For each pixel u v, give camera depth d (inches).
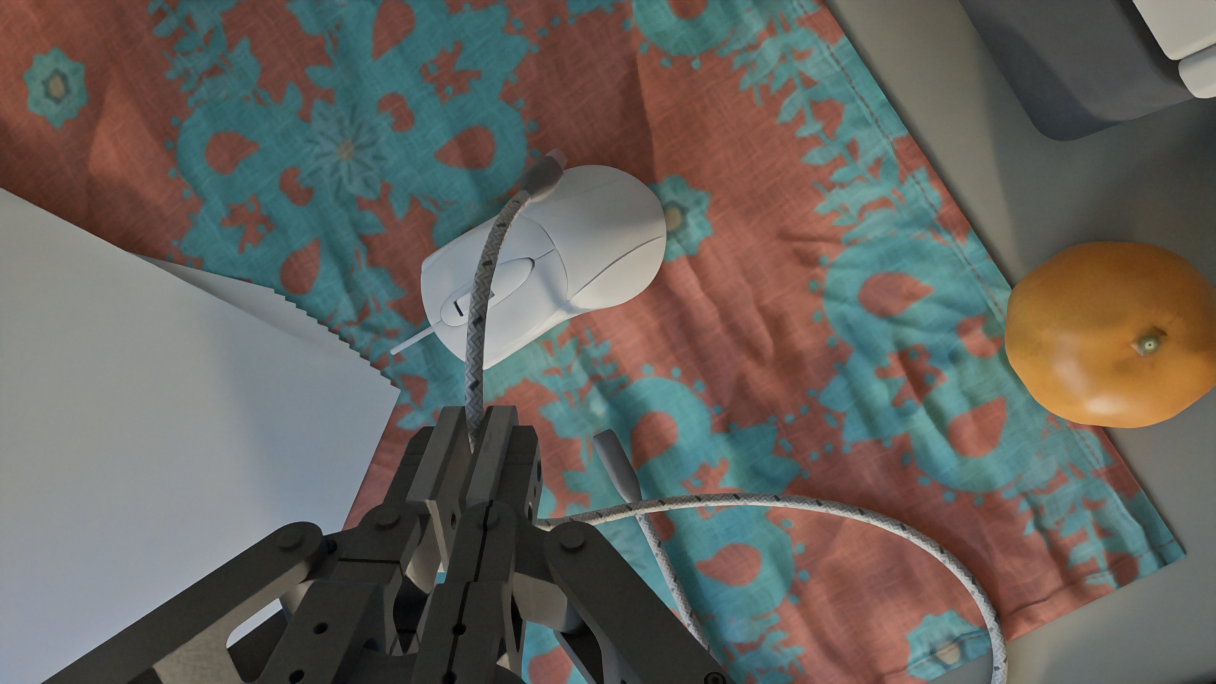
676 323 11.41
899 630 11.21
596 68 11.31
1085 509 10.64
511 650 5.58
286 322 12.44
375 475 12.46
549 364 11.81
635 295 11.16
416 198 11.96
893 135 10.67
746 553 11.51
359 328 12.30
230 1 12.21
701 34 11.01
